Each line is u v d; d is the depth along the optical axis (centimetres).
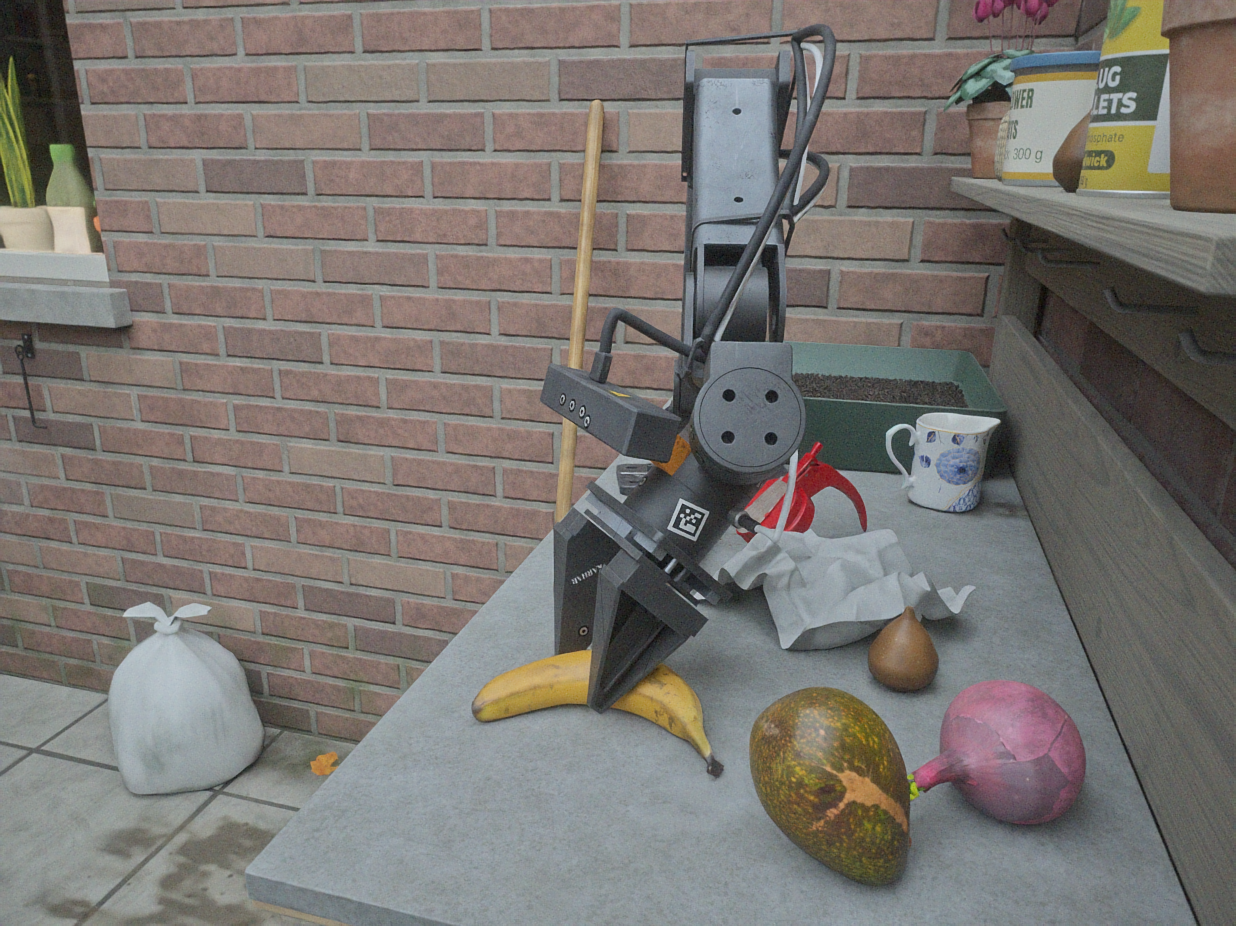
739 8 130.7
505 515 167.4
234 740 179.2
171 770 174.0
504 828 48.0
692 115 75.1
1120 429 82.5
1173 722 47.9
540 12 138.5
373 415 168.7
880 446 101.9
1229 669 41.8
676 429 48.4
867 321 139.0
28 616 211.4
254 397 174.9
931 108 127.8
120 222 171.1
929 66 126.3
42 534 202.0
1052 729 46.2
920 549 83.2
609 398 49.7
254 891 45.2
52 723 201.0
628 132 140.3
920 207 132.1
